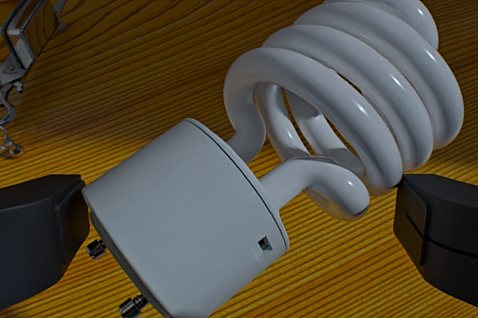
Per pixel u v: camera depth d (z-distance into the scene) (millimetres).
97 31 384
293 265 272
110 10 398
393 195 299
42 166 310
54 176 118
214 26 388
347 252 277
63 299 261
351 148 319
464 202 96
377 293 263
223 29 386
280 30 121
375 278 268
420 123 108
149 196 99
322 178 110
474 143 322
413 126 108
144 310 258
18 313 256
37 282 101
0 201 98
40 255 100
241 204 100
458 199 98
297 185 112
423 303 260
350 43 107
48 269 103
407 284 266
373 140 104
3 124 303
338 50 107
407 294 263
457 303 260
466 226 95
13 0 405
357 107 102
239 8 400
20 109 337
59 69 360
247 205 100
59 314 256
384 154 106
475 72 359
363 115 102
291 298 262
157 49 372
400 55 109
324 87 102
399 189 119
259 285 266
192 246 97
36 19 332
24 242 97
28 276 99
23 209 95
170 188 99
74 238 113
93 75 356
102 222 97
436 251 101
